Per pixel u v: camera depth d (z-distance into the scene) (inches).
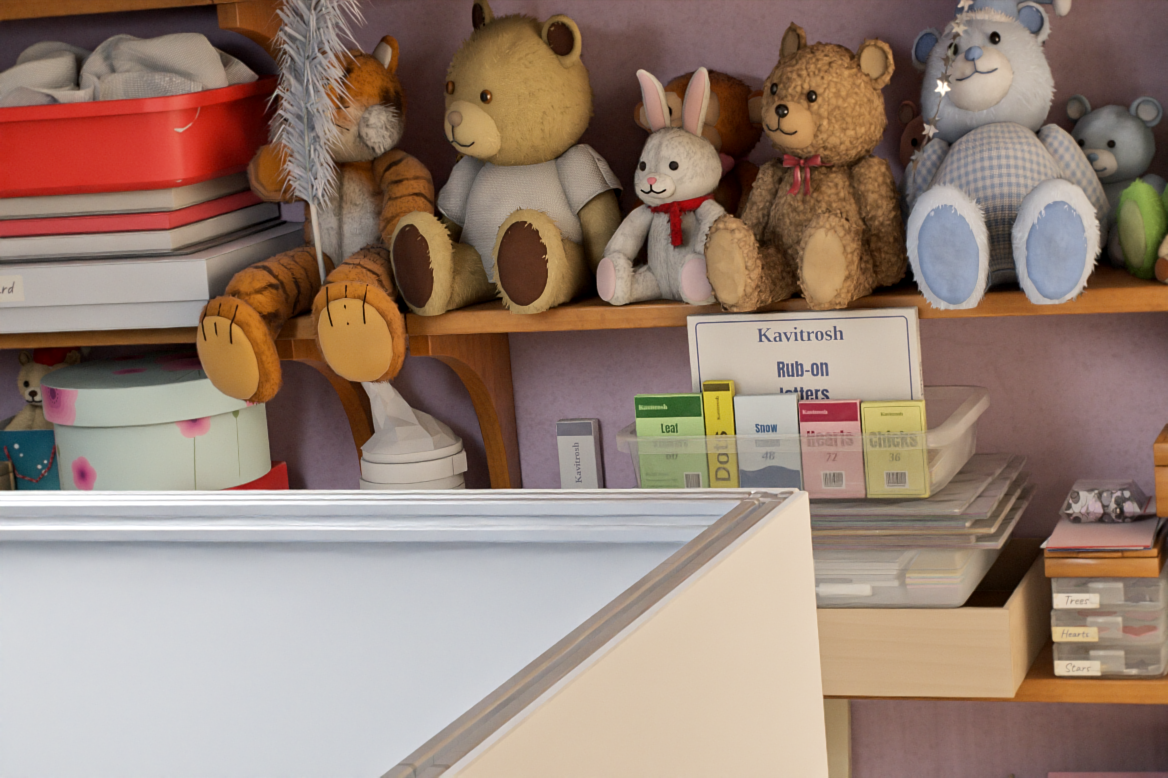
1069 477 93.82
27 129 92.70
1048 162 84.81
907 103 91.82
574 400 99.23
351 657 52.70
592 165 90.81
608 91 96.61
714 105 90.86
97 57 93.87
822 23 93.65
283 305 91.08
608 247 88.87
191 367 98.32
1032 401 93.74
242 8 92.77
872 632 85.96
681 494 49.35
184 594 53.77
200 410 95.58
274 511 51.79
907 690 85.94
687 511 48.80
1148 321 91.94
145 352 104.60
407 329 91.38
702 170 87.43
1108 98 90.99
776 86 85.75
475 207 91.31
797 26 87.91
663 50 95.67
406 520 51.03
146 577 54.01
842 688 86.63
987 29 86.46
